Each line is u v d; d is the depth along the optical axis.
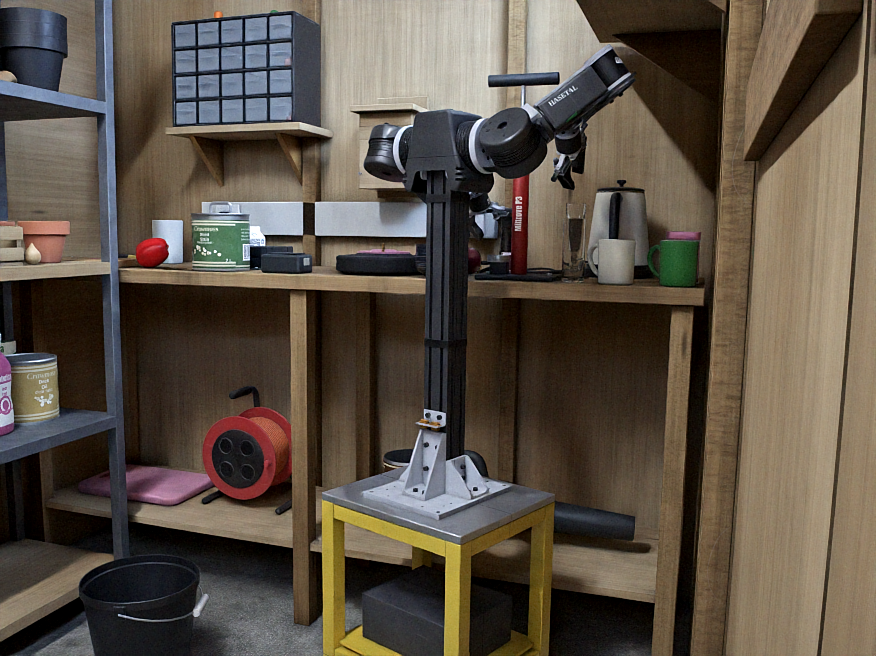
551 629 2.051
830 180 0.393
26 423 1.962
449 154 1.513
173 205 2.598
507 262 1.839
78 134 2.488
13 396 1.946
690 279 1.665
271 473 2.217
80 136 2.497
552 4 2.142
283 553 2.514
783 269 0.608
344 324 2.449
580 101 1.442
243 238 2.043
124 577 1.885
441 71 2.262
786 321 0.567
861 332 0.297
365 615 1.690
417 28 2.270
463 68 2.241
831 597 0.324
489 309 2.297
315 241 2.406
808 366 0.439
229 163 2.514
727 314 1.019
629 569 1.896
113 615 1.669
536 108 1.466
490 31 2.204
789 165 0.601
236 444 2.234
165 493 2.308
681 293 1.642
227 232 2.008
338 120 2.379
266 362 2.553
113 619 1.672
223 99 2.273
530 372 2.280
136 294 2.685
